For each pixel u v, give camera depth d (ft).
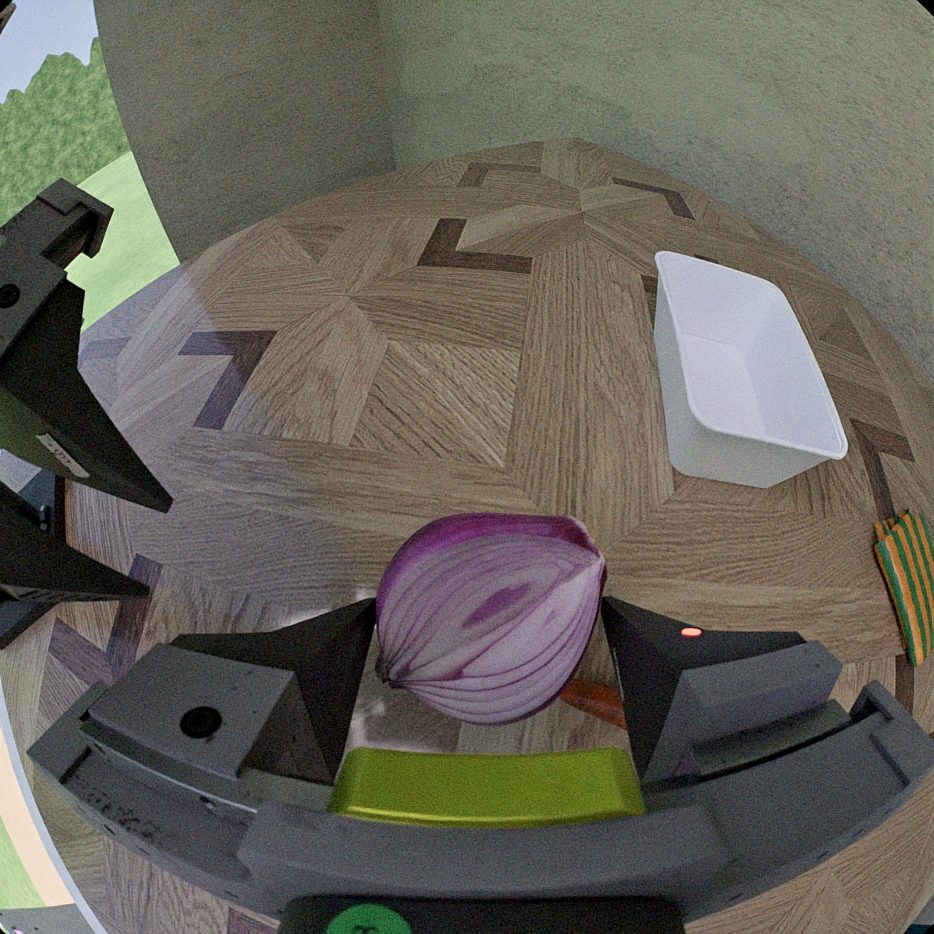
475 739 0.595
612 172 1.722
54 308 0.209
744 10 0.703
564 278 1.179
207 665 0.227
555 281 1.171
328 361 1.025
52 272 0.202
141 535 0.788
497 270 1.204
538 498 0.814
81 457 0.238
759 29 0.746
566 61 1.809
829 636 0.614
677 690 0.222
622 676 0.334
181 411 0.972
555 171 1.689
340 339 1.066
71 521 0.807
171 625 0.686
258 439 0.910
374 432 0.905
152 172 2.689
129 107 1.927
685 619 0.676
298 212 1.546
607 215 1.427
